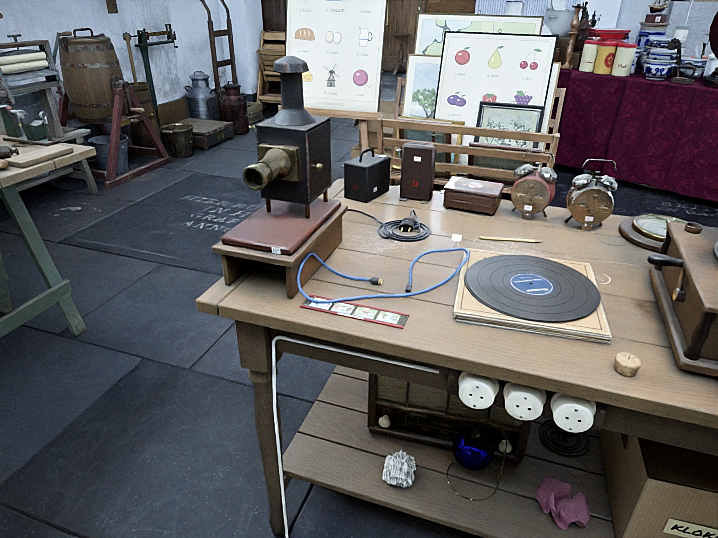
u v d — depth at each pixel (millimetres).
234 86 4783
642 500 1049
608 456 1299
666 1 4101
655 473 1307
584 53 3706
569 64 3859
